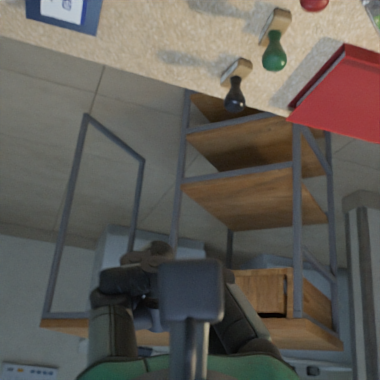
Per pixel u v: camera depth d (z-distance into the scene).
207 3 0.533
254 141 1.833
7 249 3.784
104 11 0.557
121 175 2.827
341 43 0.573
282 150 1.879
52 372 3.531
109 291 0.236
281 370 0.173
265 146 1.861
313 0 0.435
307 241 3.657
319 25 0.549
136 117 2.221
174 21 0.562
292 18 0.543
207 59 0.620
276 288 1.431
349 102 0.642
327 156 2.062
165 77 0.663
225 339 0.200
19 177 2.979
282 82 0.651
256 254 4.083
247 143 1.851
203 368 0.150
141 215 3.429
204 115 2.041
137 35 0.590
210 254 4.197
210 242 3.879
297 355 3.747
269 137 1.797
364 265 2.553
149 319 0.249
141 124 2.275
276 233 3.547
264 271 1.473
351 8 0.522
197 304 0.128
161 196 3.073
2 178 3.016
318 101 0.646
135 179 2.863
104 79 1.971
